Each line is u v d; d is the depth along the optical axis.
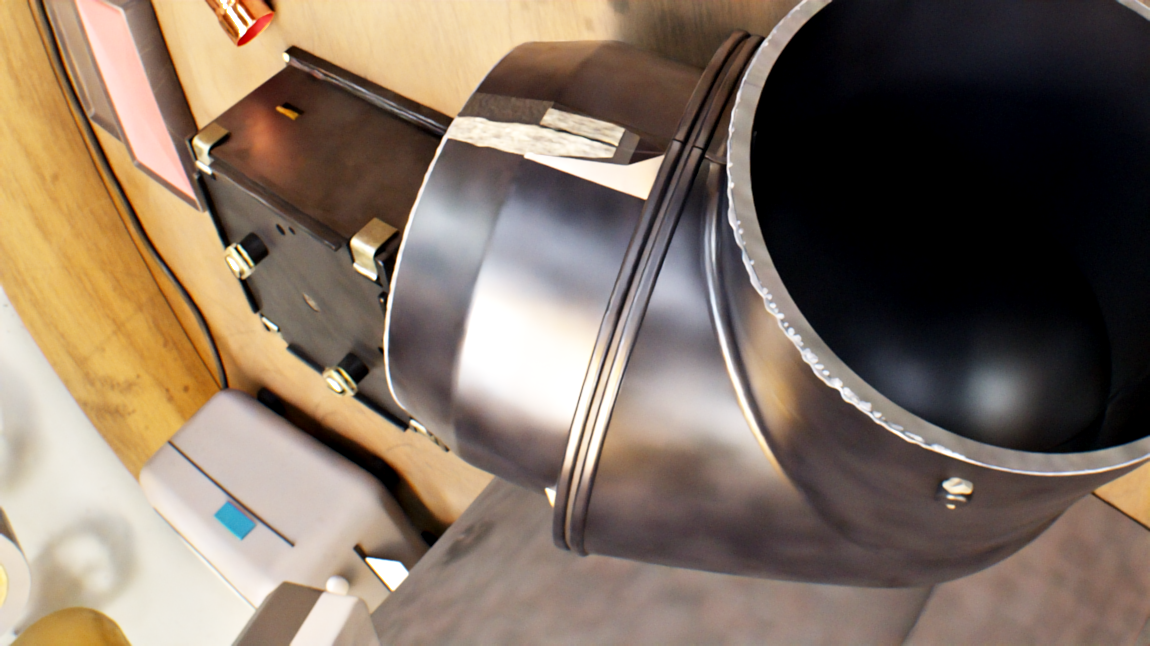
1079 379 0.181
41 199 0.506
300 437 0.511
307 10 0.296
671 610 0.210
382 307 0.246
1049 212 0.179
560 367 0.142
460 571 0.250
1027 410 0.192
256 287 0.307
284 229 0.263
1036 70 0.161
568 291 0.142
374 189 0.260
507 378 0.144
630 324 0.132
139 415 0.582
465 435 0.152
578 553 0.151
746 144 0.123
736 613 0.206
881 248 0.214
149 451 0.589
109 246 0.560
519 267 0.144
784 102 0.147
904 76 0.165
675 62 0.177
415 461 0.473
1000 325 0.203
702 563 0.148
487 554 0.252
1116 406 0.154
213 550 0.433
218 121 0.283
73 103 0.497
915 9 0.153
